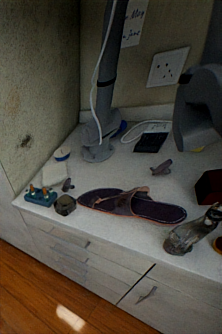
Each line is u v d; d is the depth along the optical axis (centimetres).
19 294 141.3
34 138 66.1
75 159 70.4
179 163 51.1
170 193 48.0
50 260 116.4
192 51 46.9
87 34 57.0
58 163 70.5
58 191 65.9
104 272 74.7
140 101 61.9
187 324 64.0
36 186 72.5
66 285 129.0
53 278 135.8
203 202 42.5
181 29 45.3
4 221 112.2
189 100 26.6
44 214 63.4
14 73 49.0
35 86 55.7
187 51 46.9
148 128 58.4
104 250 59.7
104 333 105.8
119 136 66.3
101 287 93.3
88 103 73.0
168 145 55.5
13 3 41.0
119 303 95.4
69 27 54.2
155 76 54.3
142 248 44.4
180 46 47.5
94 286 99.9
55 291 130.3
